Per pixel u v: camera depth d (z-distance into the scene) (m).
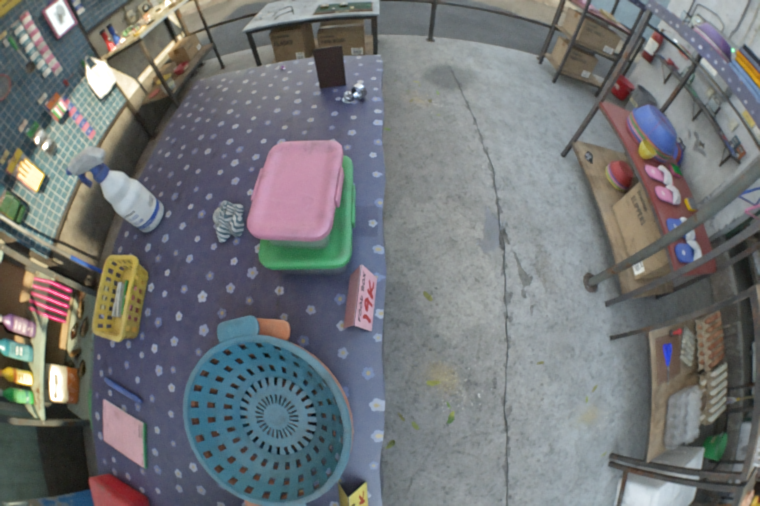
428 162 1.472
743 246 0.898
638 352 1.016
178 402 0.359
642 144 0.829
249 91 0.647
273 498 0.239
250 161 0.540
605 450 0.839
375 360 0.391
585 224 1.316
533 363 1.060
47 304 0.662
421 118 1.613
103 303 0.386
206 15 3.066
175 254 0.463
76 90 0.804
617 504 0.590
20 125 0.456
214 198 0.508
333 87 0.629
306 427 0.331
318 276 0.442
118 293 0.417
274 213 0.331
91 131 1.041
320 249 0.380
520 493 0.823
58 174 0.846
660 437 0.582
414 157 1.487
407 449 0.952
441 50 1.991
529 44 2.186
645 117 0.814
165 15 1.034
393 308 1.180
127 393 0.346
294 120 0.583
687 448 0.552
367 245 0.460
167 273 0.449
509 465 0.889
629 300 1.133
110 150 1.300
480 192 1.393
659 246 0.695
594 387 0.982
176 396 0.363
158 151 0.583
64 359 0.873
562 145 1.550
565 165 1.480
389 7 2.481
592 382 0.994
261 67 0.699
